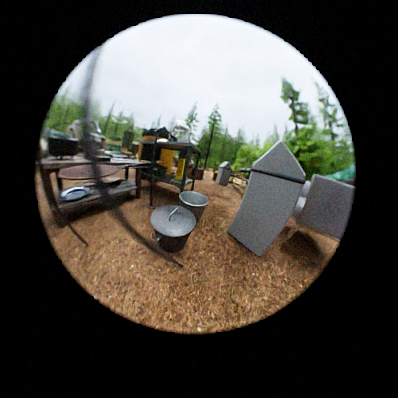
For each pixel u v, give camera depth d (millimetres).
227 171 2409
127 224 61
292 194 219
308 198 202
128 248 228
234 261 272
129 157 2920
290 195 228
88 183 354
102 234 199
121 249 199
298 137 2194
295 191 206
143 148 975
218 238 481
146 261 207
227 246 401
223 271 215
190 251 347
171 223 312
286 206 235
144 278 119
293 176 223
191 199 808
